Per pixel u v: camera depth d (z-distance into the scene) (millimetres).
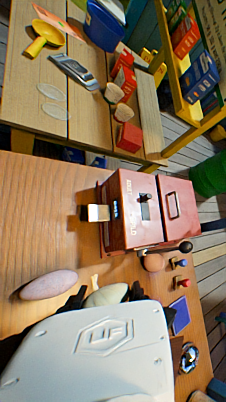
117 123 632
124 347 111
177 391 457
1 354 108
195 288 619
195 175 1941
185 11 602
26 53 455
